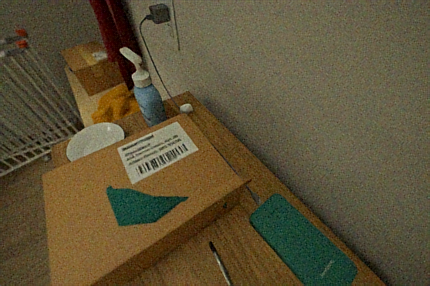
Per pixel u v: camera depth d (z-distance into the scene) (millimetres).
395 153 181
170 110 449
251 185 323
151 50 687
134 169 250
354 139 209
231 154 365
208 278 242
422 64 140
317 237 257
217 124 416
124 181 239
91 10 1252
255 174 336
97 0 657
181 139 282
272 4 217
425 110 150
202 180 239
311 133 254
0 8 1031
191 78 503
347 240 289
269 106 299
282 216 275
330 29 180
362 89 180
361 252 276
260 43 257
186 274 245
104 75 1054
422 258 206
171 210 215
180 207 217
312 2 182
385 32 149
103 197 226
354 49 171
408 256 218
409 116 160
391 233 223
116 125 386
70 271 180
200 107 454
